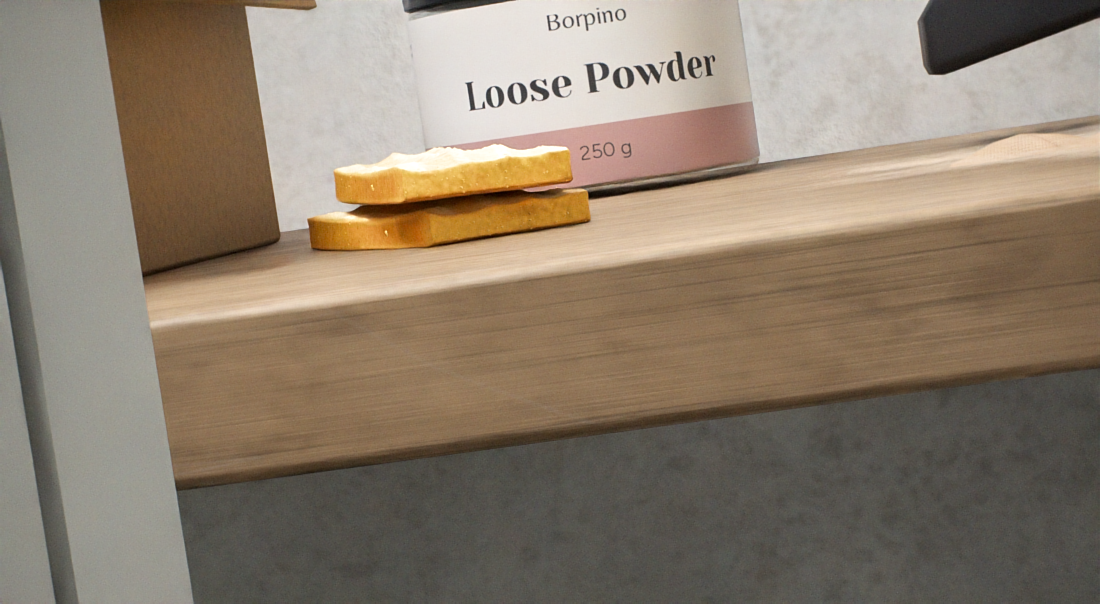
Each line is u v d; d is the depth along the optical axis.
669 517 0.879
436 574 0.888
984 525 0.869
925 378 0.438
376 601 0.890
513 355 0.445
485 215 0.579
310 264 0.579
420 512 0.887
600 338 0.443
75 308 0.178
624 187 0.813
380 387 0.447
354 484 0.888
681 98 0.748
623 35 0.741
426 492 0.886
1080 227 0.434
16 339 0.177
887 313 0.438
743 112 0.767
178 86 0.696
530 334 0.444
